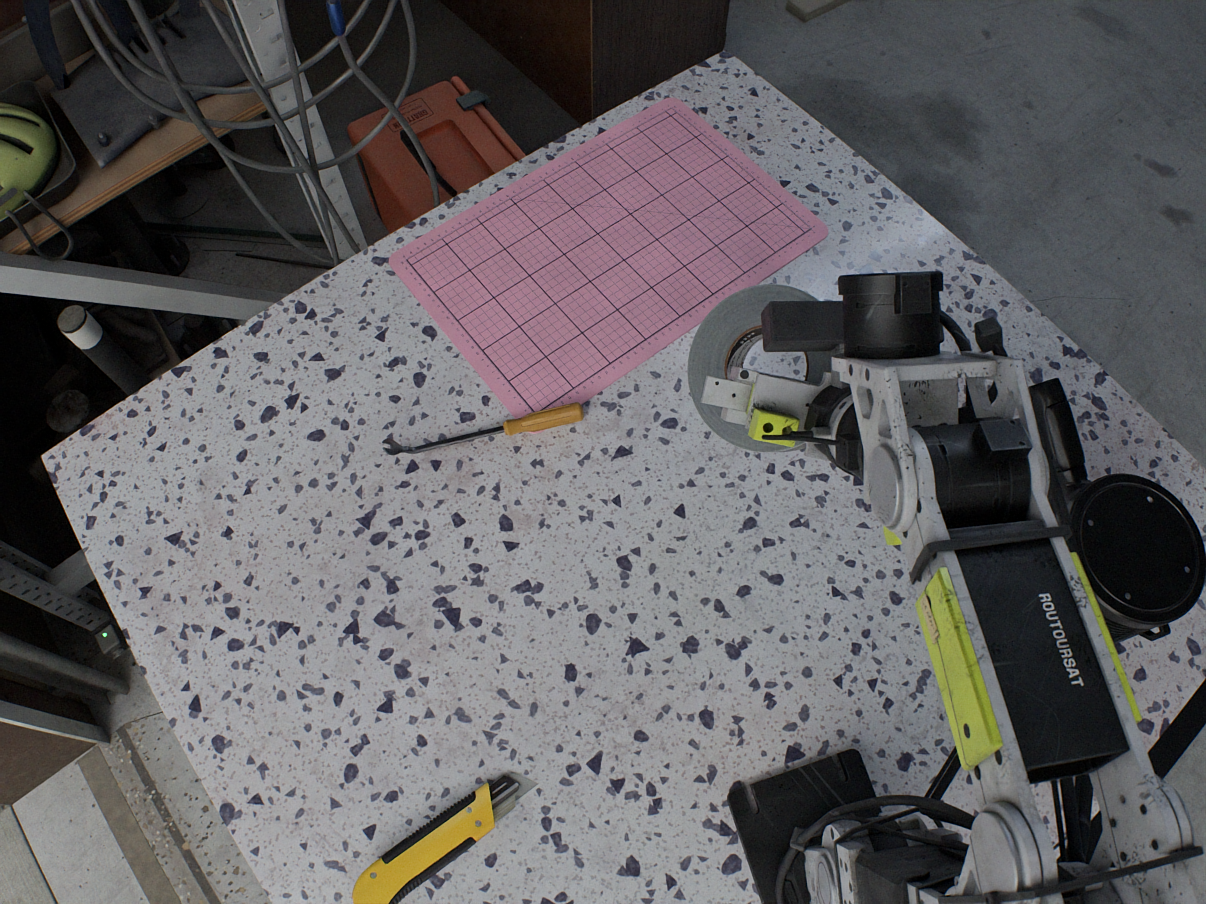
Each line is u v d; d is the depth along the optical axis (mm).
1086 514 672
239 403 887
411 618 787
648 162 1034
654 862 694
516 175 1027
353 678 762
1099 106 2321
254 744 733
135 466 854
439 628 783
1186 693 750
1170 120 2310
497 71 2333
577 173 1025
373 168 1785
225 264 2033
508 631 783
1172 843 285
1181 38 2501
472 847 698
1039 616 351
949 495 388
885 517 413
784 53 2377
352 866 689
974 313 942
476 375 902
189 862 1437
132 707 1561
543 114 2254
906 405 467
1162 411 1864
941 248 983
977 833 319
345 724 743
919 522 394
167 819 1469
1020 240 2080
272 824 703
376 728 742
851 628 784
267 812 707
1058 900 278
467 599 796
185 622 782
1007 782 313
